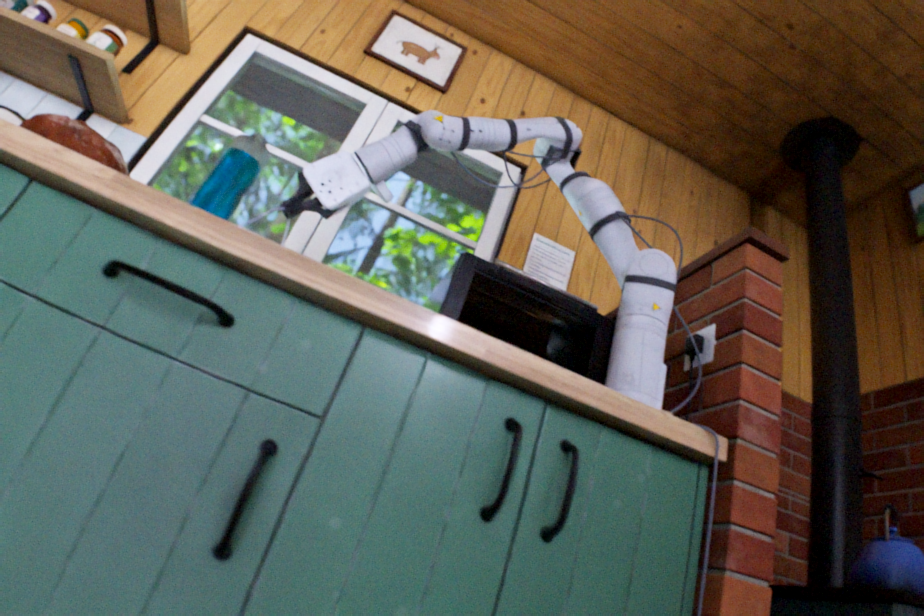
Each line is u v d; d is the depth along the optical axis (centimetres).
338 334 72.6
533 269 161.9
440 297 107.8
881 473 151.5
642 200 192.4
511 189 172.1
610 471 80.0
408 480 68.6
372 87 166.9
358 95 163.7
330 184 101.4
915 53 149.0
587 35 179.7
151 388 61.2
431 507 68.4
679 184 204.0
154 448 59.0
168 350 63.6
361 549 63.3
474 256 106.7
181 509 57.6
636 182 195.0
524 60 195.2
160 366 62.6
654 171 201.3
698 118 195.6
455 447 72.6
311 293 71.3
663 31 170.6
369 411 70.2
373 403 70.8
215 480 60.2
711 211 205.1
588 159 190.1
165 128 139.6
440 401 74.3
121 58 137.4
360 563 62.6
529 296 108.6
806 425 181.0
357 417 69.3
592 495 77.4
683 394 103.4
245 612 56.1
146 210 65.0
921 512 134.7
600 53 184.3
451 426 73.5
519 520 72.1
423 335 73.2
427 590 64.2
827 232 162.8
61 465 54.4
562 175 120.7
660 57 179.0
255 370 66.7
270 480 62.5
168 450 59.5
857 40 152.4
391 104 167.1
